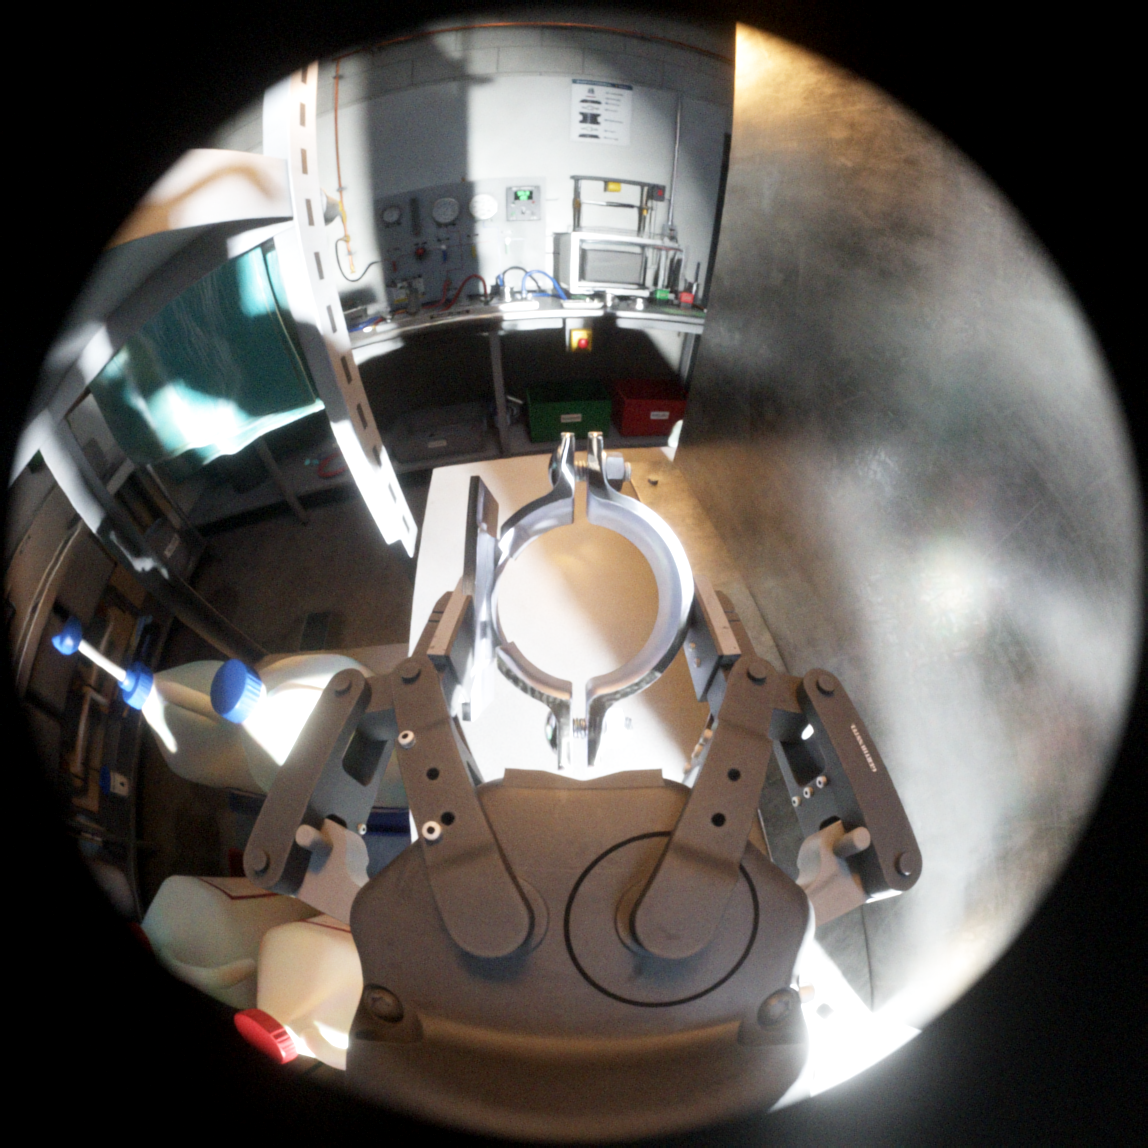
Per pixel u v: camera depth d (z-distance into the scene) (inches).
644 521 4.18
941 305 2.54
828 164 2.63
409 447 59.10
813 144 2.47
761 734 2.38
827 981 3.09
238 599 49.64
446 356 65.71
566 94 21.35
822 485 7.18
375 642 46.96
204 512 55.09
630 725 4.26
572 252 40.39
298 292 5.15
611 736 4.12
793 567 8.78
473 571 4.04
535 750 8.14
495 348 45.51
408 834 11.97
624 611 10.78
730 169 5.35
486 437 67.24
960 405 3.05
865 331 4.53
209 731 7.67
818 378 6.37
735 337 8.99
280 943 3.78
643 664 4.31
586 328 42.74
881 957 2.76
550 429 63.73
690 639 4.12
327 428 70.47
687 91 19.23
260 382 7.41
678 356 75.05
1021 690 2.24
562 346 69.53
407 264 43.21
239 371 6.73
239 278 4.52
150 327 3.51
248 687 6.41
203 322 4.92
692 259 54.56
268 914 5.71
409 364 64.77
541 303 43.71
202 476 61.01
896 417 4.58
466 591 4.01
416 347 62.07
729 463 11.21
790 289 6.04
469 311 39.45
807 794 2.34
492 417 72.83
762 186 4.81
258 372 7.14
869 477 5.68
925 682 4.51
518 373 73.09
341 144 19.39
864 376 5.03
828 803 2.08
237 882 6.35
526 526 4.46
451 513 13.35
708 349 10.68
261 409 8.17
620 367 76.00
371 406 70.04
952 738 3.60
